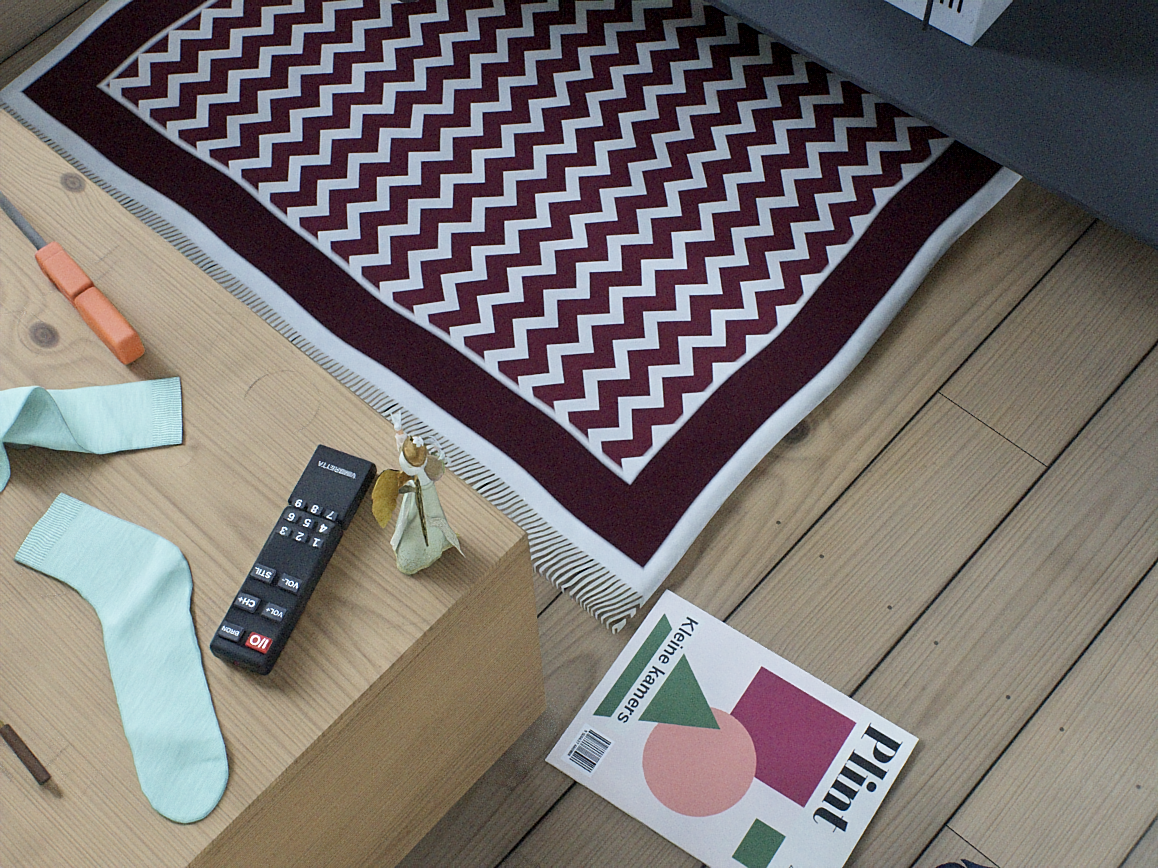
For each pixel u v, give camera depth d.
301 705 1.155
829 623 1.626
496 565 1.209
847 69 1.673
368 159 1.918
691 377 1.760
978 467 1.710
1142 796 1.534
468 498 1.235
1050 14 1.706
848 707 1.577
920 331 1.795
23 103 1.962
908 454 1.719
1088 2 1.713
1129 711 1.575
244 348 1.305
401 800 1.355
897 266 1.823
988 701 1.583
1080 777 1.544
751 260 1.837
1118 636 1.614
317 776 1.181
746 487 1.703
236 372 1.294
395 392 1.751
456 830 1.528
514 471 1.701
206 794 1.122
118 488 1.244
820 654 1.610
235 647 1.157
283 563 1.189
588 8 2.031
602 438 1.725
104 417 1.269
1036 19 1.703
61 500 1.235
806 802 1.532
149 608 1.189
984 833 1.519
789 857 1.506
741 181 1.892
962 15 1.662
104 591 1.198
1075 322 1.798
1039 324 1.797
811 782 1.541
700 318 1.799
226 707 1.155
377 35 2.014
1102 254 1.843
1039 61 1.674
